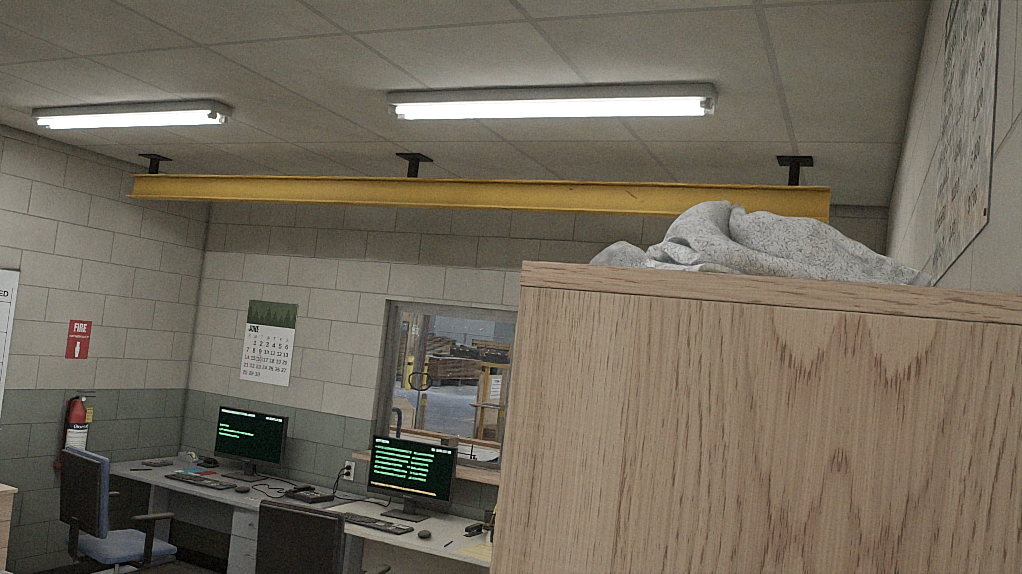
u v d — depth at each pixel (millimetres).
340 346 5210
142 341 5314
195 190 4642
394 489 4627
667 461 441
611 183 3576
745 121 2871
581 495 458
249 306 5541
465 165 4141
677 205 3491
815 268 482
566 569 458
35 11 2491
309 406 5263
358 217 5250
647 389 449
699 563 428
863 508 399
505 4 2101
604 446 456
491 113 2912
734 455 427
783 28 2048
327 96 3142
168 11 2391
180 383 5650
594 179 4136
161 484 4720
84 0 2361
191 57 2818
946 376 389
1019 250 578
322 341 5271
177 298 5567
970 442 382
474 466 4833
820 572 404
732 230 523
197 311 5738
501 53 2467
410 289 5039
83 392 4919
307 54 2665
